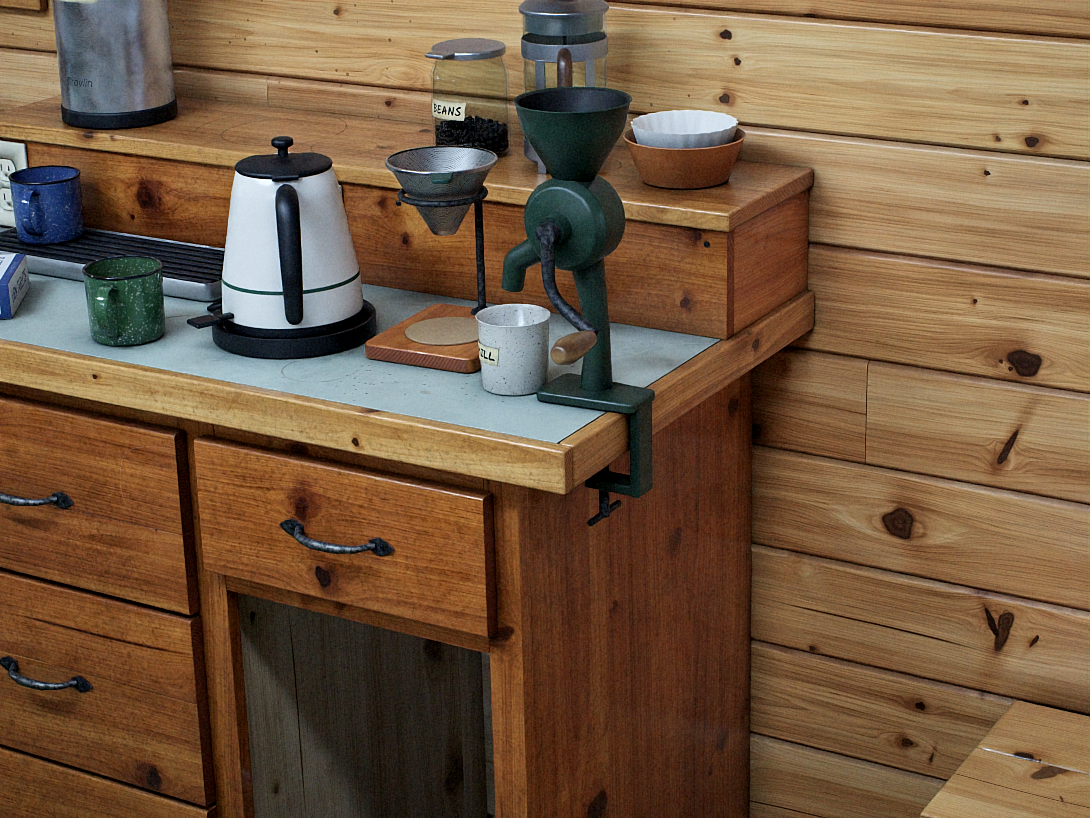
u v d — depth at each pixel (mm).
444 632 2361
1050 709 2598
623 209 2236
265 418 2348
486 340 2305
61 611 2621
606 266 2517
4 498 2565
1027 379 2532
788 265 2579
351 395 2331
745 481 2740
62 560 2594
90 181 2873
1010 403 2552
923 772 2762
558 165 2199
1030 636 2630
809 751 2840
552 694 2395
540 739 2387
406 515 2311
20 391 2574
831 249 2610
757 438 2736
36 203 2781
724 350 2444
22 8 3103
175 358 2456
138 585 2543
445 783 3016
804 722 2829
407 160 2433
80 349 2493
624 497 2468
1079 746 2516
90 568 2574
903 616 2709
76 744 2679
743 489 2738
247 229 2433
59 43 2846
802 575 2764
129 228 2864
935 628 2691
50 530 2588
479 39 2663
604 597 2464
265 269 2431
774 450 2733
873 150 2542
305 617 2672
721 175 2507
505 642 2322
